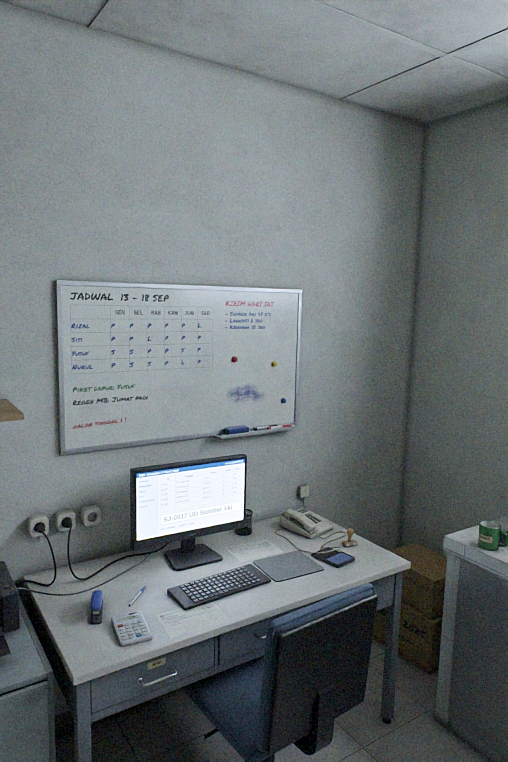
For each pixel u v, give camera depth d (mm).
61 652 1669
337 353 2860
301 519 2544
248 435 2527
